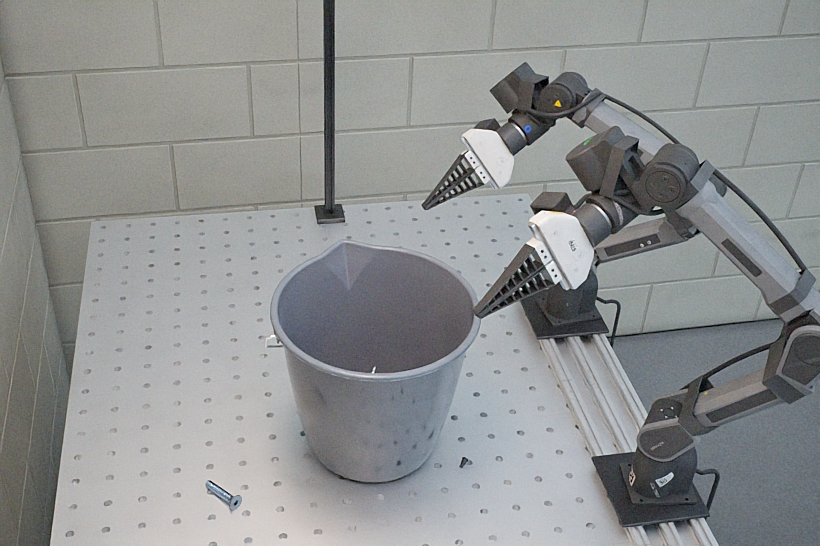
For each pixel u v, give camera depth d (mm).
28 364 2246
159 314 1829
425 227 2104
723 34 2617
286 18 2336
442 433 1610
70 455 1538
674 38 2592
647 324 3189
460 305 1501
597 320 1827
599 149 1230
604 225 1247
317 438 1471
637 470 1467
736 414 1332
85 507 1457
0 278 2020
